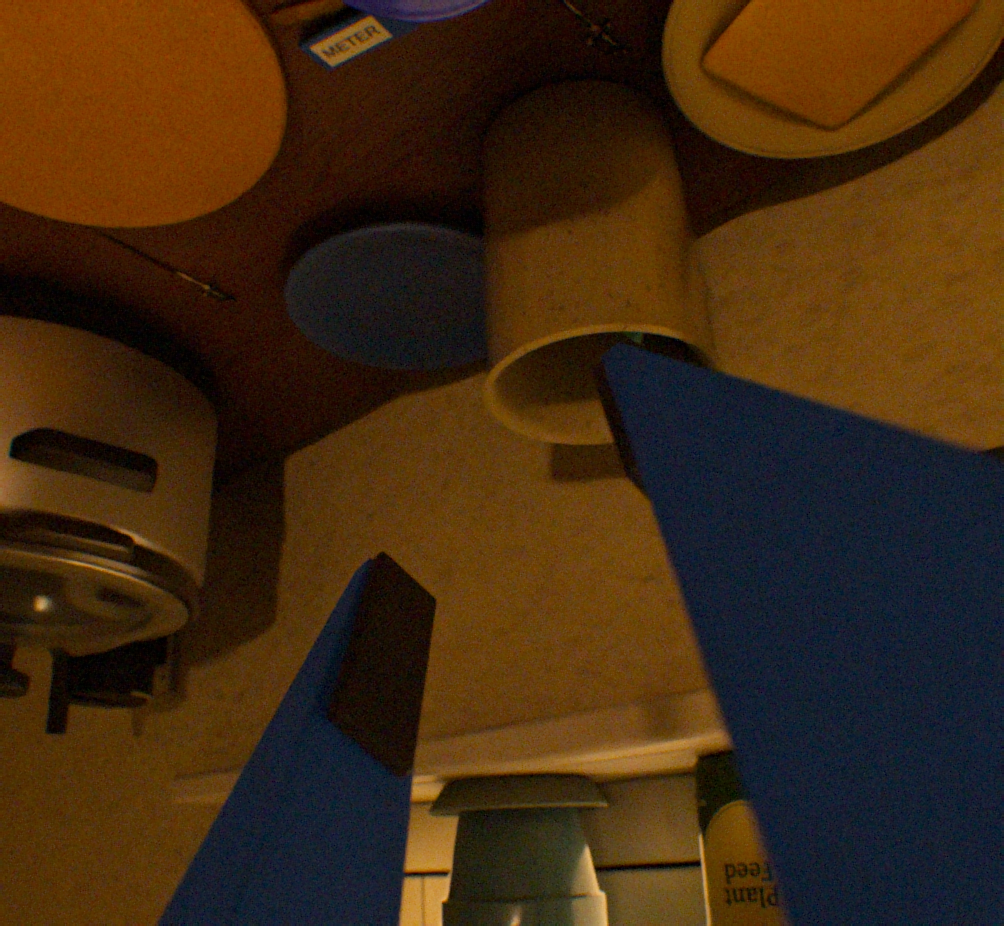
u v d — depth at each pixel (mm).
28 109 382
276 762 74
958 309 399
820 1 343
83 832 868
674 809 558
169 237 487
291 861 64
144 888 757
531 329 351
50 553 462
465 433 618
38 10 335
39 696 1040
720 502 50
